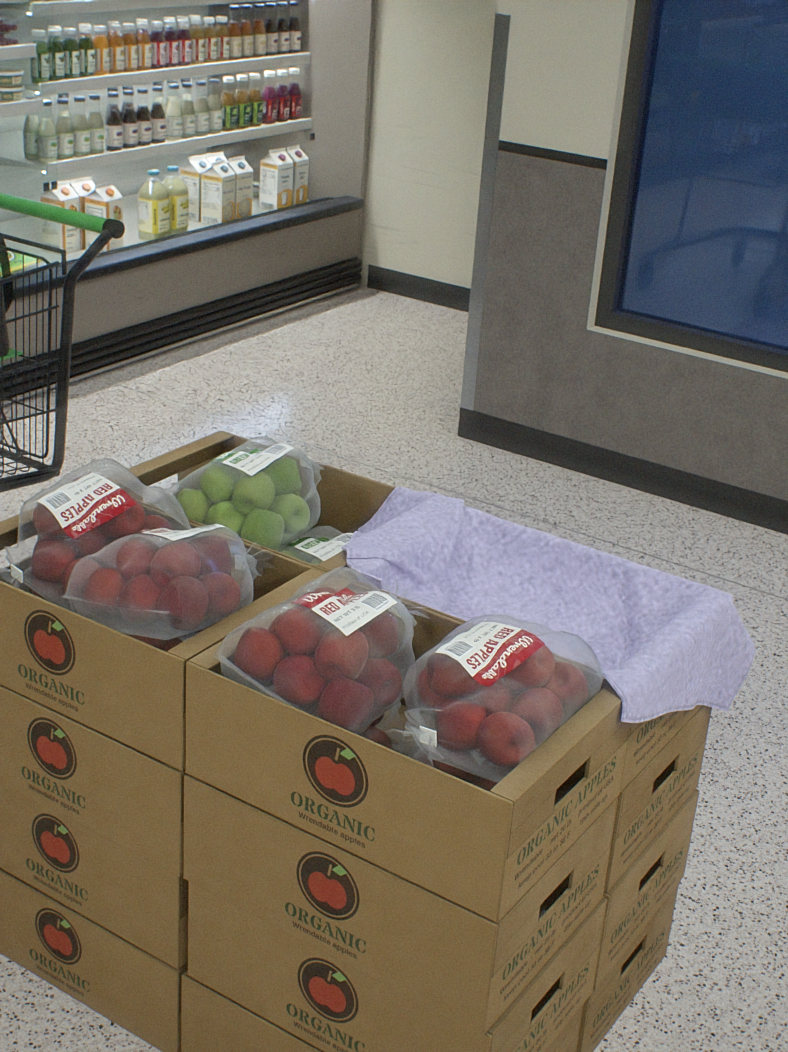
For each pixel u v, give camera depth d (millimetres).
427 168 5862
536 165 4233
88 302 4859
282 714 1859
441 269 5979
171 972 2159
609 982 2261
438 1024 1880
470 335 4546
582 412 4412
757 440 4123
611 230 4225
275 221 5560
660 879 2309
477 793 1715
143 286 5066
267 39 5748
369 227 6111
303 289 5822
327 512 2607
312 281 5873
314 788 1869
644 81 4046
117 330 5019
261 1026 2079
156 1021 2221
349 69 5859
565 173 4190
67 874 2237
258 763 1914
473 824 1734
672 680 2050
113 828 2127
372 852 1847
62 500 2178
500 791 1711
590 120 4099
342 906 1904
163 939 2151
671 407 4240
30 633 2097
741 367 4082
